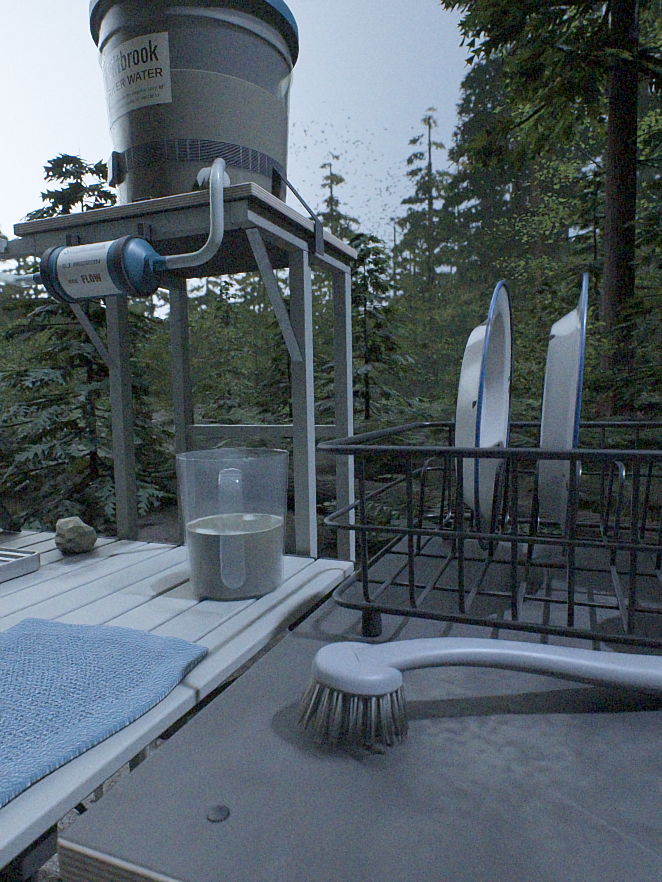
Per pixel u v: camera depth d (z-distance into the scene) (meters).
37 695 0.396
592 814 0.212
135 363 4.681
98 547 0.812
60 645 0.476
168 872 0.190
